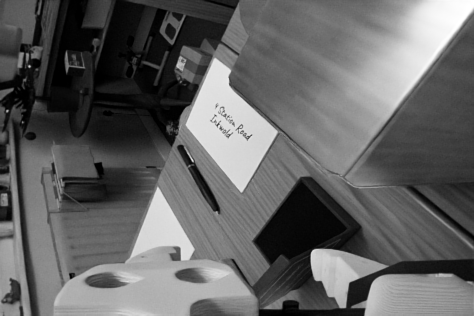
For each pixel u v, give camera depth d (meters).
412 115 0.109
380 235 0.256
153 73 2.614
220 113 0.427
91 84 1.594
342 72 0.121
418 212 0.234
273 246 0.332
